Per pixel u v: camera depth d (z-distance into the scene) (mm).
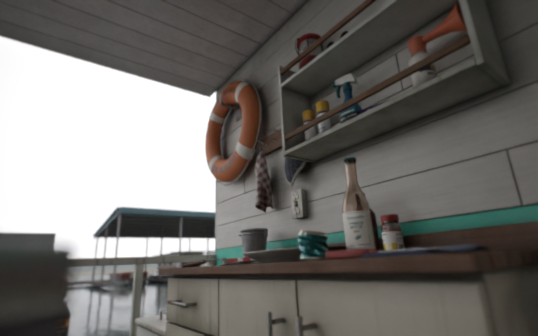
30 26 1604
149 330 1396
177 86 2199
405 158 999
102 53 1829
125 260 1645
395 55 1082
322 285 583
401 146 1016
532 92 753
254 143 1640
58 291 129
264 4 1541
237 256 1744
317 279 621
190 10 1555
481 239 777
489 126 818
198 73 2063
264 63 1786
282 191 1492
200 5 1528
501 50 819
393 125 1005
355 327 513
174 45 1794
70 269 137
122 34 1689
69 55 1832
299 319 562
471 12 732
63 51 1796
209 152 1987
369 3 983
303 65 1278
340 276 574
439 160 911
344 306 536
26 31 1636
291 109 1316
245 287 789
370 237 673
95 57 1860
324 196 1265
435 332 413
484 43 729
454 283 403
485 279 393
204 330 935
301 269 586
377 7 1174
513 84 787
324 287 578
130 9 1532
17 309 110
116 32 1673
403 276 477
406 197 979
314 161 1318
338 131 1031
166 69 2005
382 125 1001
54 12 1526
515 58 791
